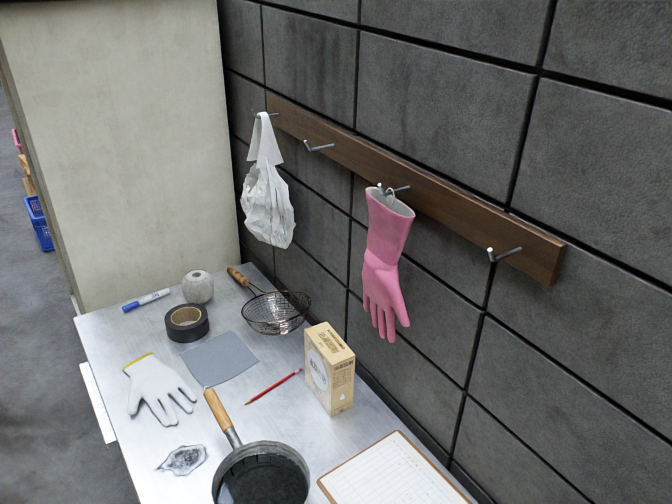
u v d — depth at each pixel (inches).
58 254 99.16
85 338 54.60
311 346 46.01
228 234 68.09
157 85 54.28
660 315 24.52
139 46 51.58
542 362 31.61
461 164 32.54
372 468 42.00
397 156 37.77
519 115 27.90
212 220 65.71
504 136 29.13
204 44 55.05
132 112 54.13
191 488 40.33
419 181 35.44
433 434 44.42
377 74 36.90
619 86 23.07
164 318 54.77
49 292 112.72
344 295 50.80
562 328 29.59
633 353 26.28
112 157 55.11
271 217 52.65
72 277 69.02
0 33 44.89
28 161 88.82
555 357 30.64
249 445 40.46
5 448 79.16
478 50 28.94
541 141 27.22
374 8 35.16
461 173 32.76
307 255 55.33
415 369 43.85
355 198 44.04
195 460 42.43
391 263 37.36
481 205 31.31
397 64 34.84
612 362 27.46
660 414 25.99
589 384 29.63
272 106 50.74
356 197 43.87
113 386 49.03
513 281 31.70
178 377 49.09
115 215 58.25
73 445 79.89
